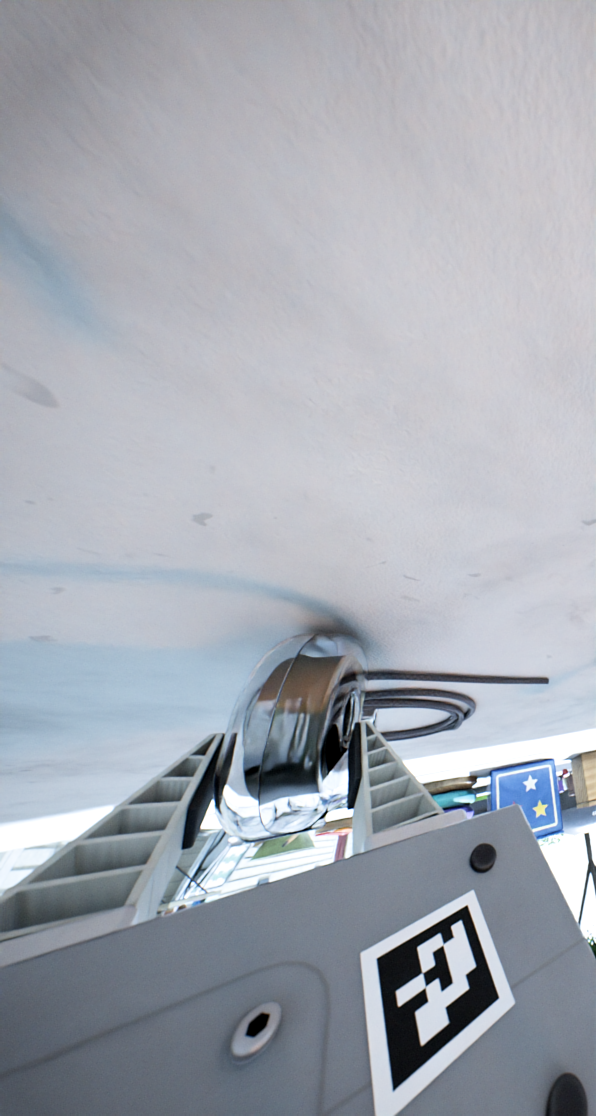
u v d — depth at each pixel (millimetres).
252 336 60
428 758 414
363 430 77
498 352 70
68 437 66
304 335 61
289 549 101
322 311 59
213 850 3405
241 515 88
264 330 59
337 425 75
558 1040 51
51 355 56
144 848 73
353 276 56
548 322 67
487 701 270
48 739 167
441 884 66
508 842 80
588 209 56
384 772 113
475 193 52
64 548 85
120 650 123
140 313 55
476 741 391
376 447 81
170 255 50
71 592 97
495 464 92
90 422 65
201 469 77
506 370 73
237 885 4070
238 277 54
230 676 154
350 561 110
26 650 113
